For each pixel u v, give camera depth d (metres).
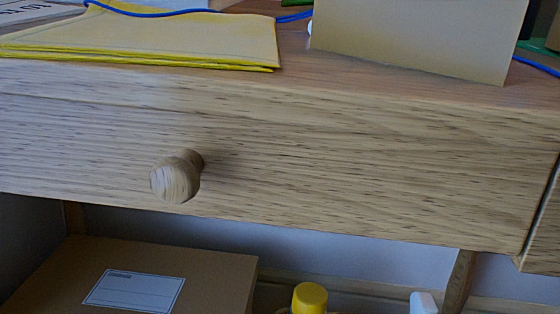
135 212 0.956
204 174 0.286
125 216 0.964
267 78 0.231
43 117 0.282
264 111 0.227
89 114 0.277
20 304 0.699
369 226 0.288
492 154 0.257
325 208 0.287
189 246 0.979
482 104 0.214
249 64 0.244
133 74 0.228
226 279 0.785
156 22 0.363
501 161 0.258
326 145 0.267
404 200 0.277
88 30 0.299
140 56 0.242
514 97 0.230
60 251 0.826
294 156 0.273
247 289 0.765
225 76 0.229
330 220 0.290
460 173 0.264
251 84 0.223
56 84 0.235
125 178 0.295
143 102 0.234
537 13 0.419
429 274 0.933
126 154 0.287
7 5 0.403
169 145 0.280
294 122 0.228
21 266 0.861
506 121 0.215
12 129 0.289
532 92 0.243
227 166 0.282
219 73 0.234
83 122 0.280
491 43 0.245
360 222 0.288
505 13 0.237
